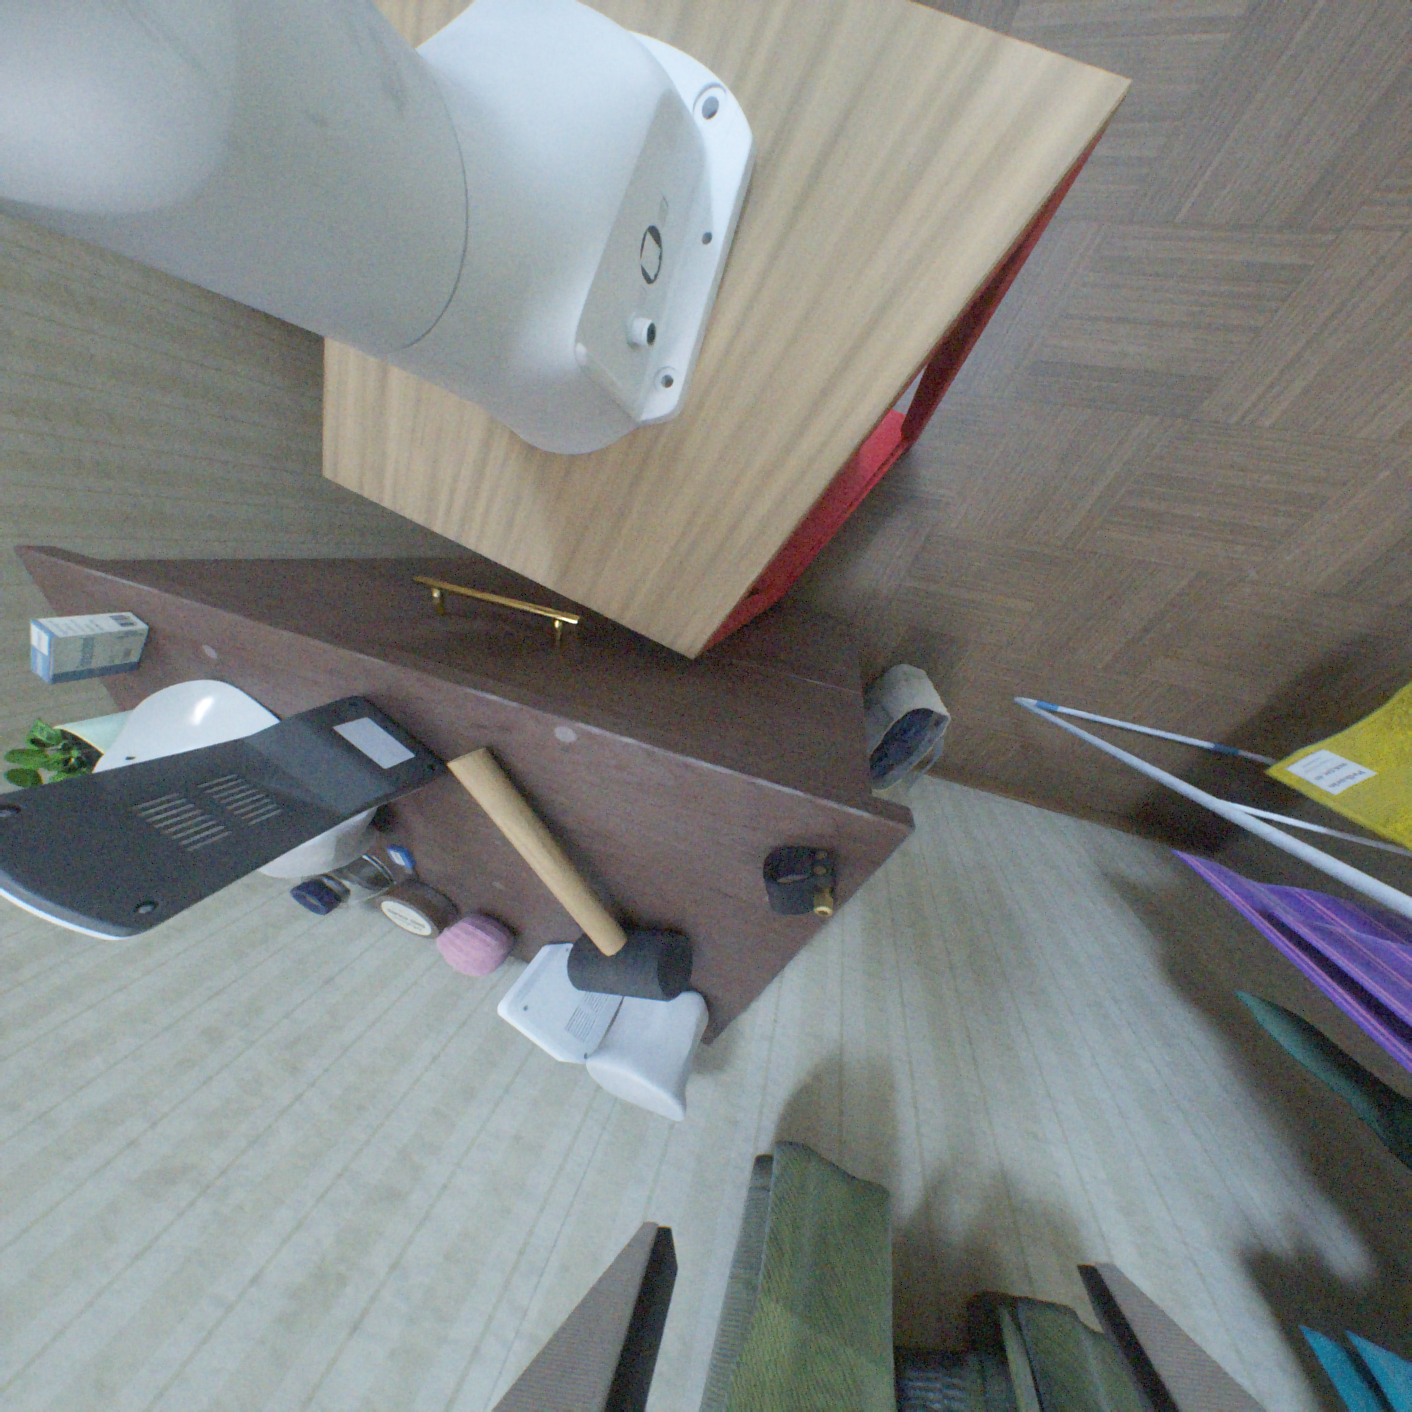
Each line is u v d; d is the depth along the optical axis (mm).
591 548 342
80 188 102
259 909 419
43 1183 250
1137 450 641
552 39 159
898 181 199
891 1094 371
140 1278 228
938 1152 339
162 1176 260
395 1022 354
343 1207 262
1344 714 718
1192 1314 284
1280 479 610
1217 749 786
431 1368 220
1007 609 798
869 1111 356
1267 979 575
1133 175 525
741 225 223
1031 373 636
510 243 164
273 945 391
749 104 202
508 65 155
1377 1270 322
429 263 149
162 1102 289
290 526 657
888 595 851
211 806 195
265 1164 272
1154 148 511
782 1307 186
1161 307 568
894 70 184
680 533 313
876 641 903
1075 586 748
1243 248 526
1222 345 568
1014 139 184
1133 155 518
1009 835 791
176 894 168
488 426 319
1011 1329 186
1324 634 677
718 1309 252
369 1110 303
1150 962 565
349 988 370
